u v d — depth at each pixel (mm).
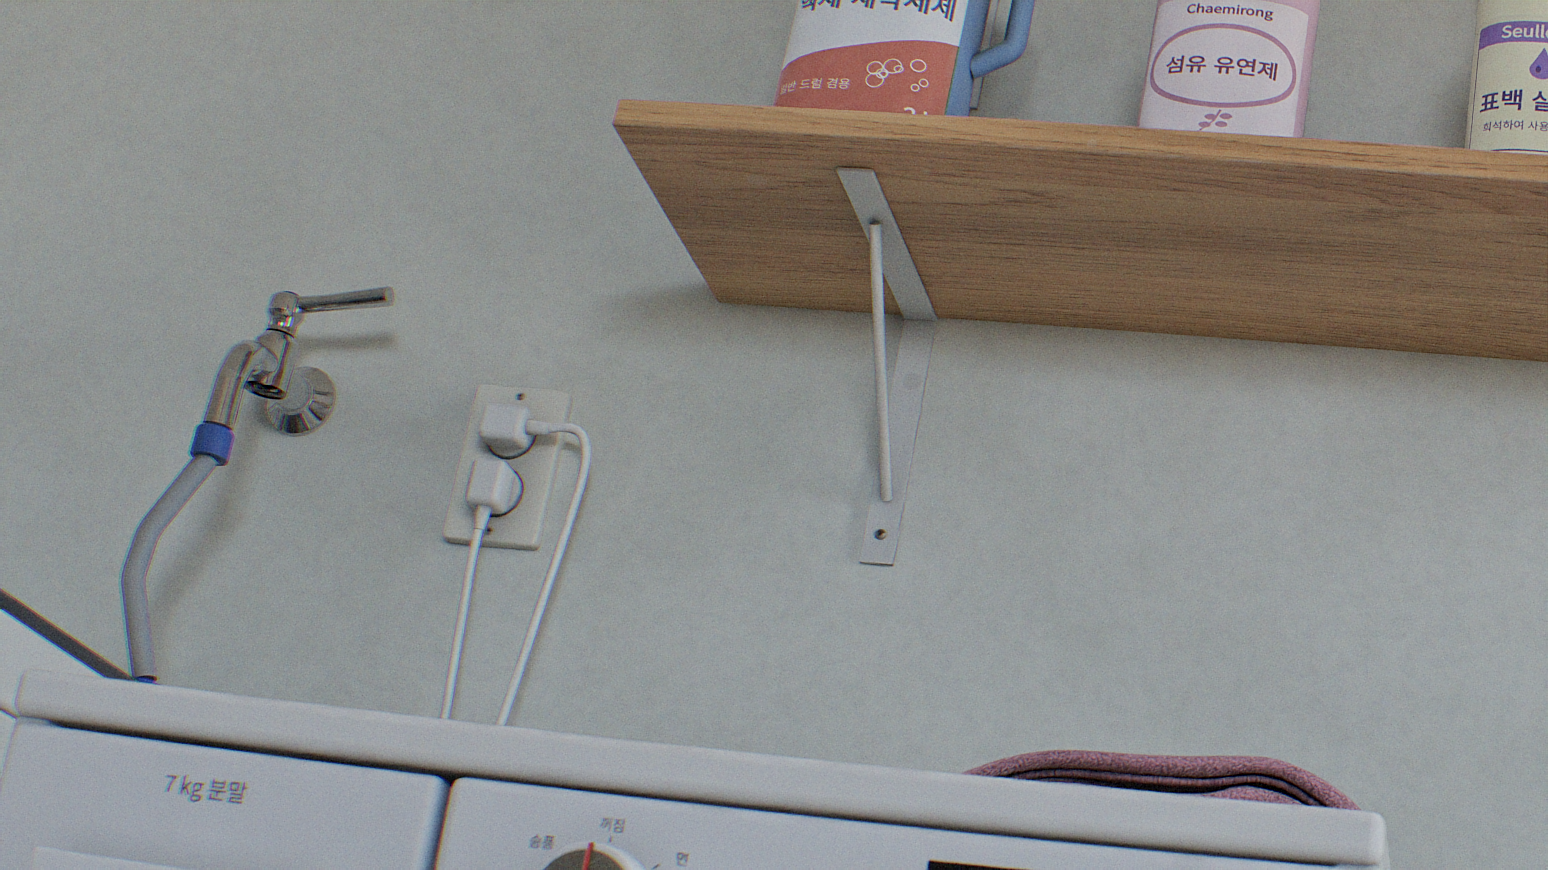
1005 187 1564
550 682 1655
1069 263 1657
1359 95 1823
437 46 1856
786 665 1659
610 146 1817
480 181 1808
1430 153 1507
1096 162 1523
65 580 1687
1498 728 1638
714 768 969
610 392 1739
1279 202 1552
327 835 956
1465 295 1651
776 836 956
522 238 1788
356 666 1660
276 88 1845
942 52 1640
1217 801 964
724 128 1522
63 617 1675
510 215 1796
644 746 973
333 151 1821
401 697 1651
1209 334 1742
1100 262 1652
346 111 1835
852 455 1718
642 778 968
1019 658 1660
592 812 960
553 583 1683
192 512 1706
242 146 1825
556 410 1723
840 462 1716
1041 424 1725
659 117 1526
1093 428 1723
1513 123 1610
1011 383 1737
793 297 1743
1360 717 1642
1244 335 1739
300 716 978
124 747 971
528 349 1753
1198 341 1748
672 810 961
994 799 964
